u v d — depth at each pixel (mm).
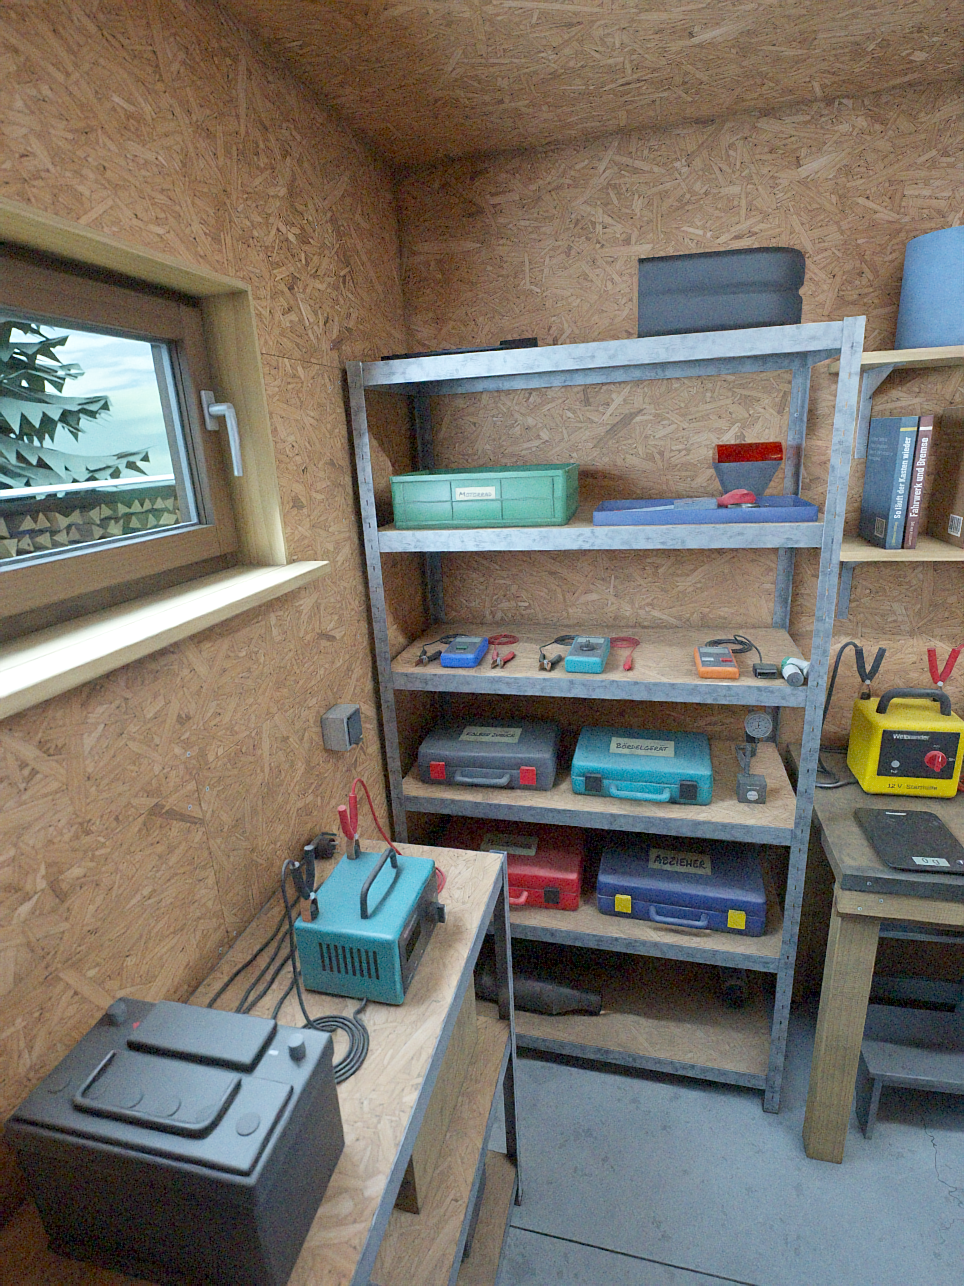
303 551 1288
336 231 1386
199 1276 635
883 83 1359
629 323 1646
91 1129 615
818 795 1592
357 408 1454
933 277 1313
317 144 1300
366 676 1590
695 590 1802
